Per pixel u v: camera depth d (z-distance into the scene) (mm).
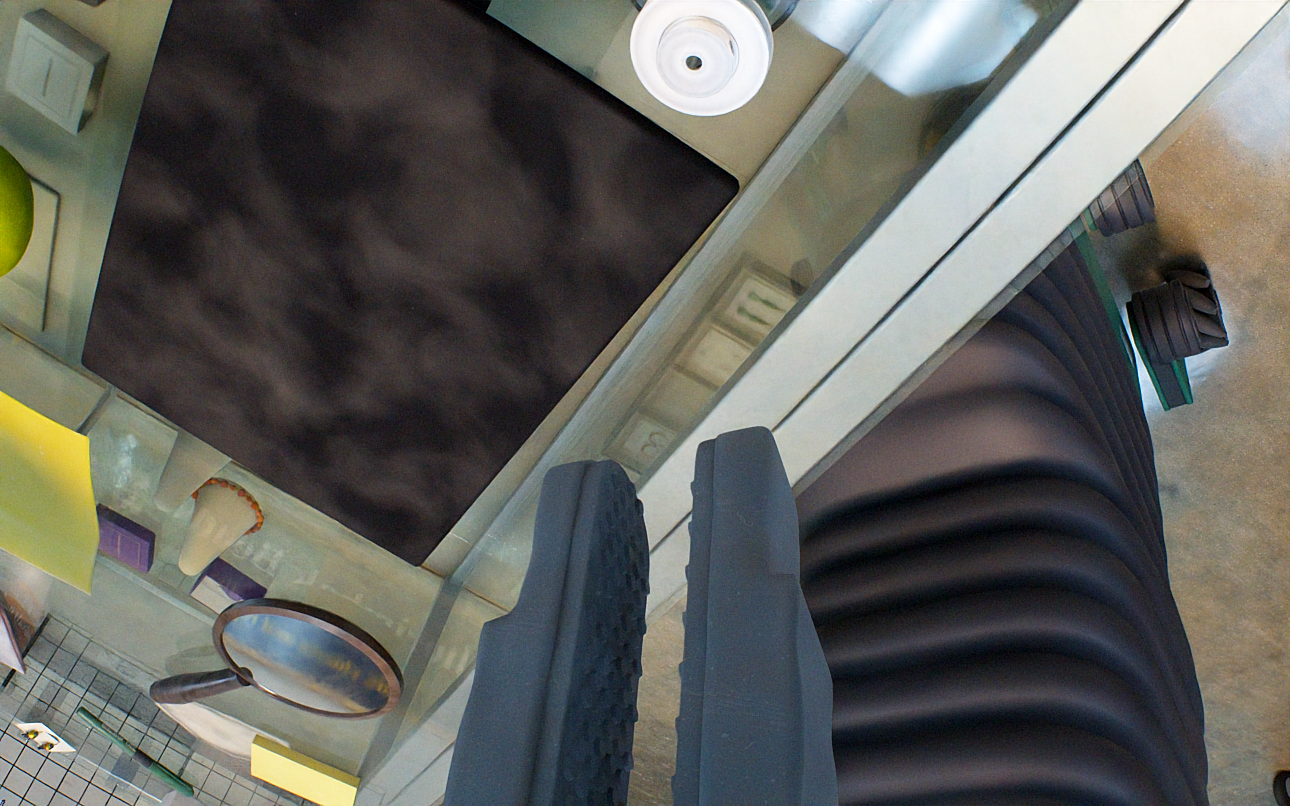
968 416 766
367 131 375
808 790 117
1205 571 1728
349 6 341
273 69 366
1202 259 1340
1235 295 1361
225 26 357
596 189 370
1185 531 1677
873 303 396
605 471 168
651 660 2307
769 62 321
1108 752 573
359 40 350
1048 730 582
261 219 416
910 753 613
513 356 435
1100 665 637
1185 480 1604
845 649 709
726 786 116
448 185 384
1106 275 1399
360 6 341
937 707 632
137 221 434
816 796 120
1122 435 913
